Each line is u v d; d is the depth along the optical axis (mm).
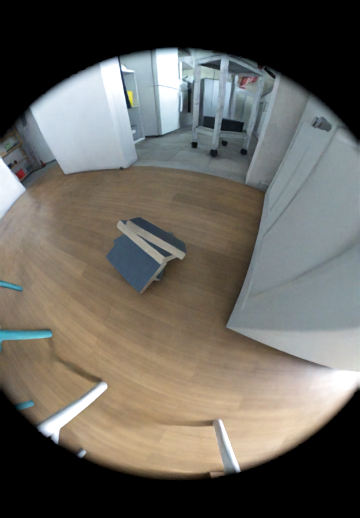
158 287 393
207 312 359
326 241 99
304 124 168
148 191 601
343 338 51
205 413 222
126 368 288
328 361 143
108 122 424
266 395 228
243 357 295
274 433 139
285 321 126
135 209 543
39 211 641
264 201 559
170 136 1187
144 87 568
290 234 205
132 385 265
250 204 557
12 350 238
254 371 272
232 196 580
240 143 1133
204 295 380
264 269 275
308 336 92
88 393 186
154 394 255
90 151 628
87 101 273
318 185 127
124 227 330
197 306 367
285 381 238
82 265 429
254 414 200
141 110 845
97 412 205
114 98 316
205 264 423
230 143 1085
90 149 612
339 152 61
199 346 318
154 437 177
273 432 143
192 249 447
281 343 187
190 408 233
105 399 233
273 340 195
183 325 345
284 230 238
